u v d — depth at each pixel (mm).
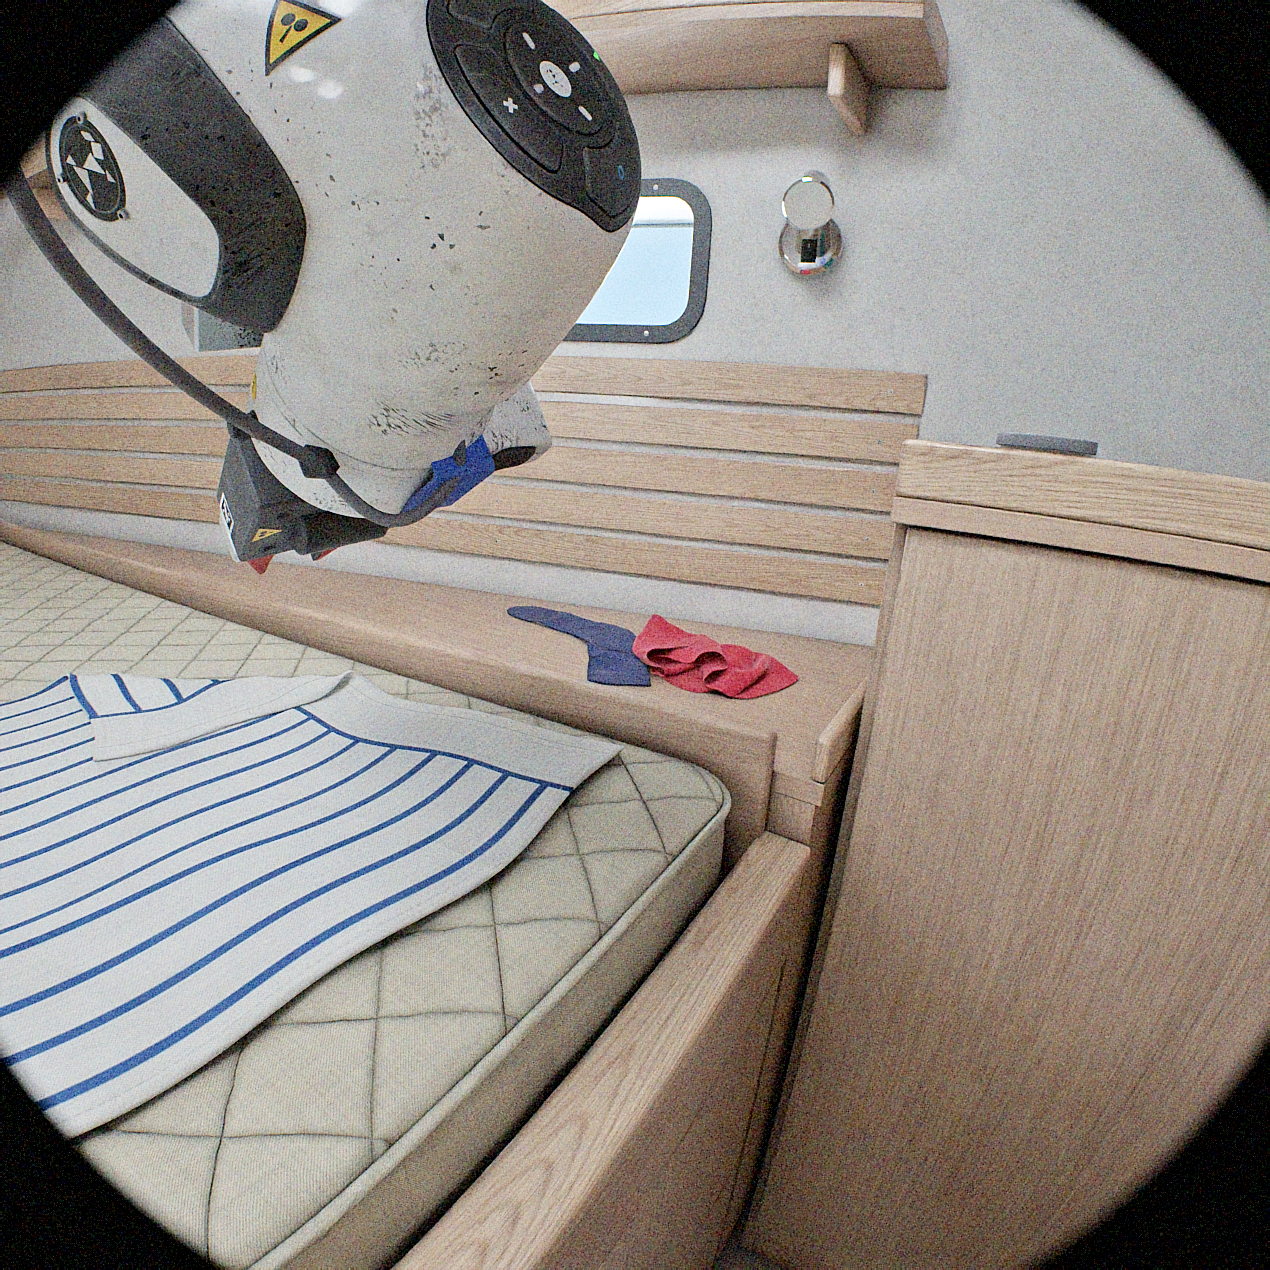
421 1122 220
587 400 839
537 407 317
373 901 305
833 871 568
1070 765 437
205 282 169
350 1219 194
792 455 785
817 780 477
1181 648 388
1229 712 379
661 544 852
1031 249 656
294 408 218
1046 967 470
